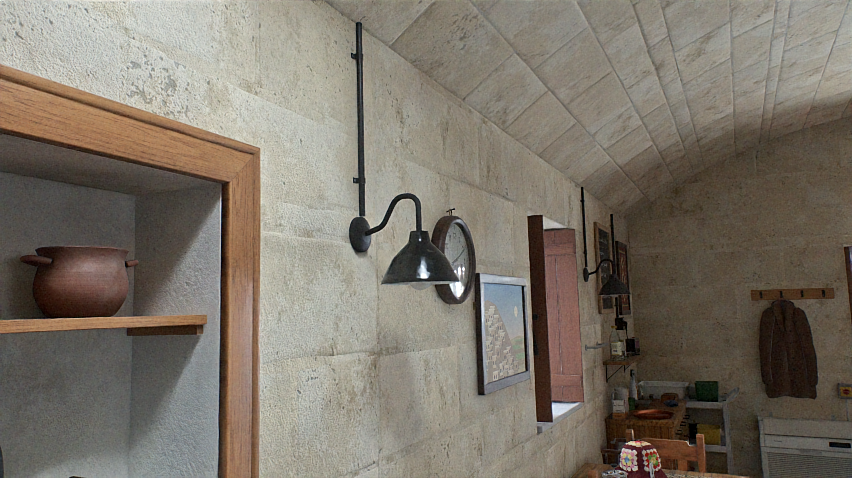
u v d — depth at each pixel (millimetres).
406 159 1918
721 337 5383
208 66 1208
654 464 3299
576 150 3488
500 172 2694
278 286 1339
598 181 4231
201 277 1213
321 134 1524
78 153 968
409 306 1866
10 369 1066
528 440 2780
